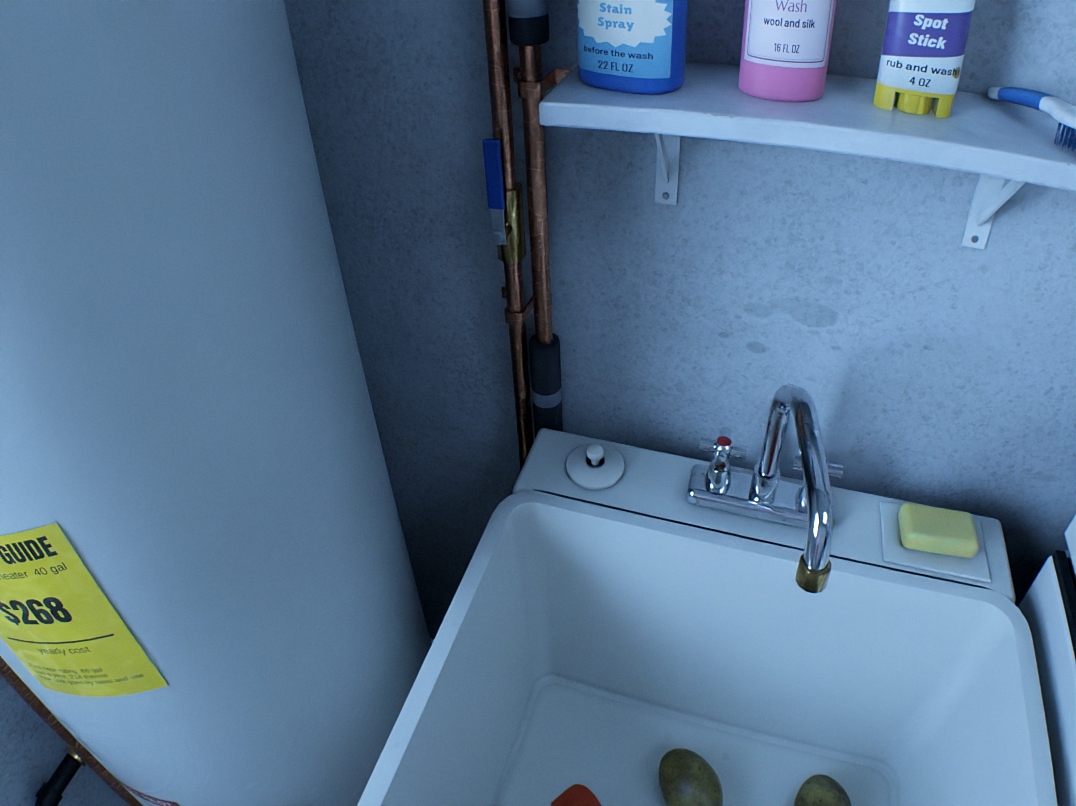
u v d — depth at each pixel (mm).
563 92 558
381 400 1054
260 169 440
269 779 660
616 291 795
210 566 496
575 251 783
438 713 637
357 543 648
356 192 841
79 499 409
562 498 783
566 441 853
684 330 793
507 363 919
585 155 711
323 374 555
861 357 730
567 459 821
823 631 733
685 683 868
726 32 591
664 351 820
